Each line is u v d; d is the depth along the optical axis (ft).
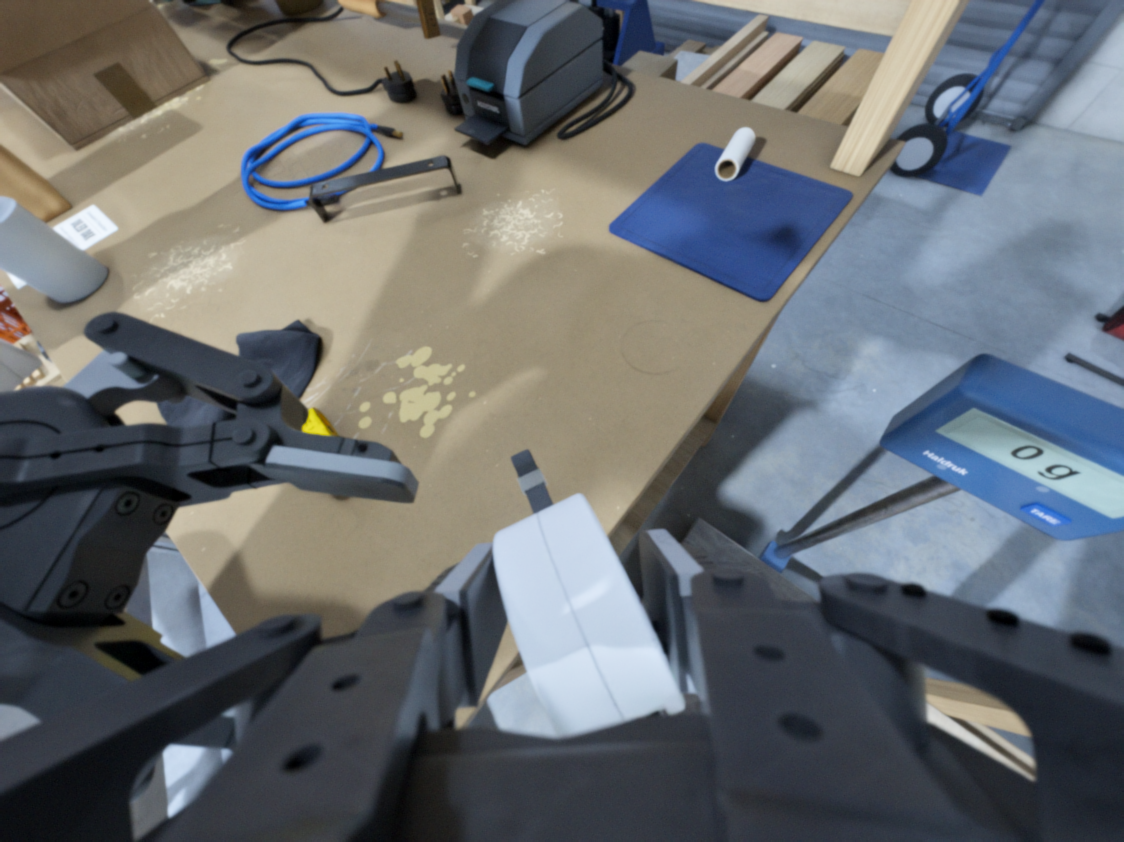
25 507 0.320
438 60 2.422
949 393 1.411
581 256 1.556
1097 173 5.485
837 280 5.109
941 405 1.445
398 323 1.494
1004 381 1.331
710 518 3.954
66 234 1.976
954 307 4.758
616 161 1.803
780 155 1.708
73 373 1.546
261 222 1.864
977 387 1.336
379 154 1.979
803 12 1.518
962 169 5.745
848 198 1.534
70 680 0.276
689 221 1.564
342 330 1.507
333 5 2.996
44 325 1.690
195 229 1.891
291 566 1.123
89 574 0.324
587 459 1.178
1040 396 1.297
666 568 0.249
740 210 1.563
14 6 1.963
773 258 1.436
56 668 0.278
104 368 0.399
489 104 1.852
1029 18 4.303
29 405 0.354
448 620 0.231
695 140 1.814
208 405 1.353
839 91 5.688
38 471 0.314
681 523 3.960
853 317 4.836
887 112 1.407
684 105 1.948
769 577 3.431
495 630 0.302
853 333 4.736
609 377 1.297
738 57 6.392
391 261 1.653
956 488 1.746
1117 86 5.411
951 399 1.404
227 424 0.366
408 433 1.278
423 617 0.200
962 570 3.541
